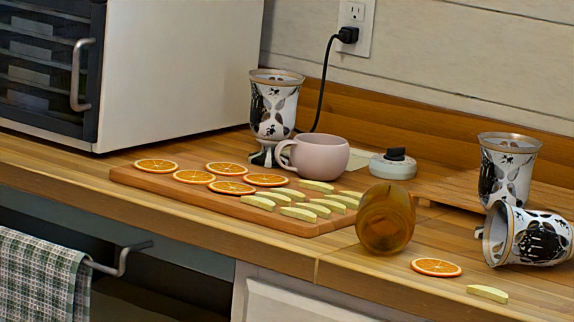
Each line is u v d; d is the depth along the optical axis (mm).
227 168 2367
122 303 2894
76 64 2337
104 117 2395
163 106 2504
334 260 2043
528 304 1941
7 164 2362
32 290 2302
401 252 2104
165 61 2484
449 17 2577
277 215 2161
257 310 2135
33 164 2360
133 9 2395
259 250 2105
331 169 2399
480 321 1922
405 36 2630
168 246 2238
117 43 2382
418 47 2619
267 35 2795
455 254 2117
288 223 2135
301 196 2233
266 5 2787
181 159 2408
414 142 2629
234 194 2234
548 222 2059
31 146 2463
